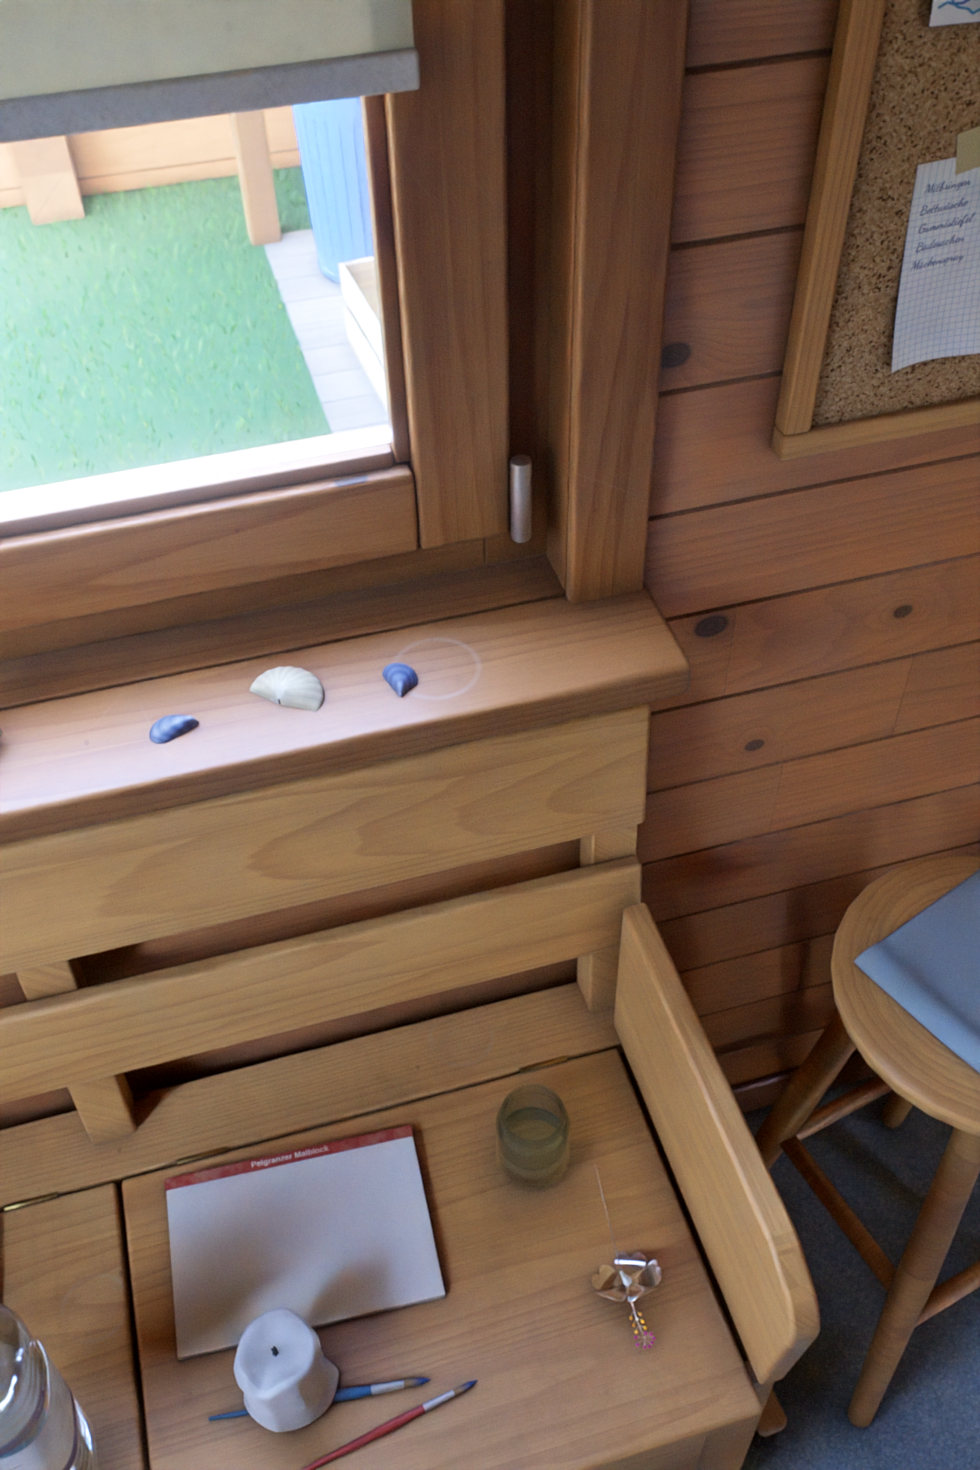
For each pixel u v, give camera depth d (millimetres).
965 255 932
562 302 908
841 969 1244
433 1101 1344
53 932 1092
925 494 1104
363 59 753
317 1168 1290
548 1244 1241
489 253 878
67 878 1058
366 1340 1185
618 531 1018
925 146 865
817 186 866
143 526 951
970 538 1156
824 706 1263
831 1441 1533
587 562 1032
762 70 812
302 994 1232
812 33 805
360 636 1042
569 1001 1421
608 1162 1295
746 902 1466
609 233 843
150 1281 1225
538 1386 1155
